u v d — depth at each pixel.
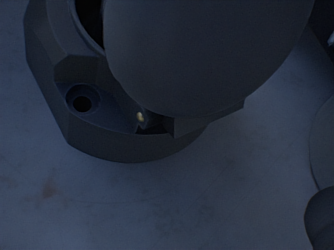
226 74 0.104
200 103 0.105
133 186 0.153
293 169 0.171
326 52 0.179
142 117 0.120
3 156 0.147
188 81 0.098
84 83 0.135
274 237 0.157
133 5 0.083
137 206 0.150
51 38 0.122
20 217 0.140
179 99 0.101
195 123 0.124
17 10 0.171
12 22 0.168
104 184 0.151
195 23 0.088
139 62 0.090
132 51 0.088
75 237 0.142
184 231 0.151
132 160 0.153
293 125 0.179
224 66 0.101
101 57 0.121
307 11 0.107
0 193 0.142
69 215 0.144
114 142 0.139
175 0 0.083
